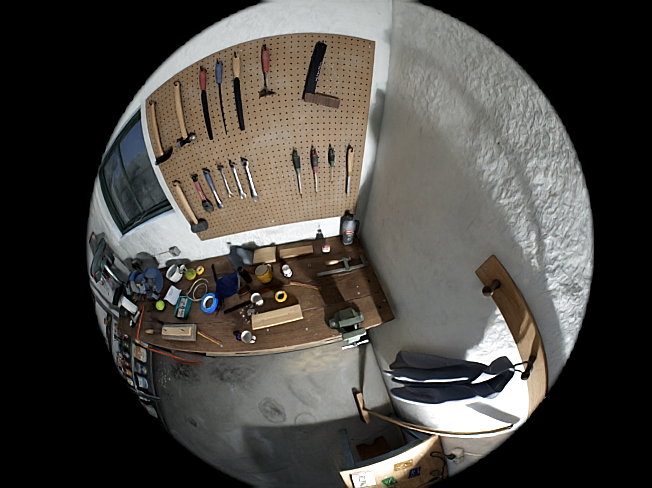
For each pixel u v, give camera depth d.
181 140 0.335
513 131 0.124
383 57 0.324
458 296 0.369
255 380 0.988
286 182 0.664
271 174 0.613
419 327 0.572
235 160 0.510
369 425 0.771
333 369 1.141
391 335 0.857
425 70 0.238
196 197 0.546
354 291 0.777
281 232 0.914
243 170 0.555
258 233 0.866
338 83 0.394
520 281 0.183
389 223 0.712
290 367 1.124
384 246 0.804
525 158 0.125
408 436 0.572
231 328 0.591
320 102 0.420
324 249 0.919
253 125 0.435
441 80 0.217
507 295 0.204
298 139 0.534
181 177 0.443
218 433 0.445
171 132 0.282
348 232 0.913
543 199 0.112
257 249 0.916
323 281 0.810
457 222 0.348
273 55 0.247
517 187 0.166
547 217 0.110
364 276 0.841
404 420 0.673
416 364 0.430
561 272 0.079
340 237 1.048
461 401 0.215
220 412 0.651
